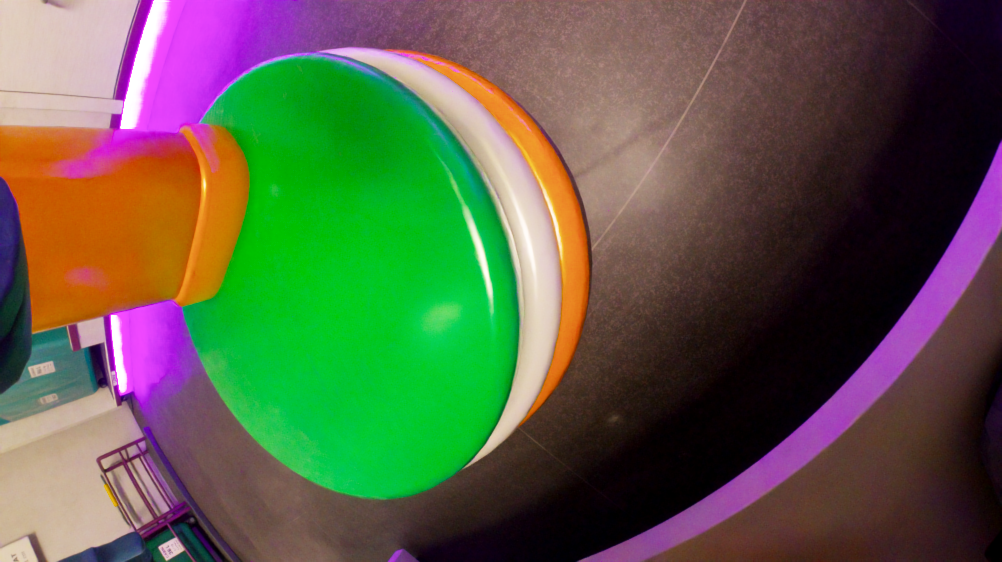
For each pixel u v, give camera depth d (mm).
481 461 346
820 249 160
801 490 76
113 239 151
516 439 322
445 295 151
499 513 338
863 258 134
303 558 641
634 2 225
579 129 270
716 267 216
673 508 227
